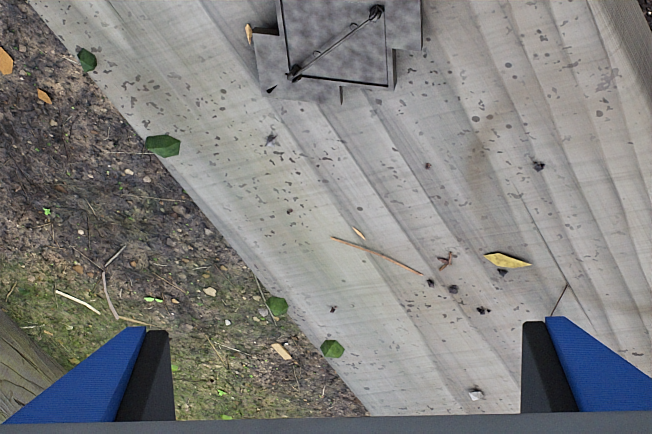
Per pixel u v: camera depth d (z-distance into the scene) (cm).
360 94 27.7
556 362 9.4
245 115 29.3
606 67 25.2
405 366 35.6
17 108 131.0
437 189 29.4
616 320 31.4
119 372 9.2
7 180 141.6
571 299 31.2
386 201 30.3
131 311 155.9
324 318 34.9
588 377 8.8
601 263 29.9
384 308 33.7
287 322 148.0
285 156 30.0
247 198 31.7
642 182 27.4
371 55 26.1
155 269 146.7
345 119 28.5
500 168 28.3
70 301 158.0
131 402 9.0
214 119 29.7
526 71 25.9
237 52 27.8
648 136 26.4
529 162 27.9
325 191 30.6
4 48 124.1
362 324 34.6
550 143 27.3
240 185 31.4
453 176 28.9
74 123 130.0
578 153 27.3
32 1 28.3
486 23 25.2
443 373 35.4
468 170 28.6
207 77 28.7
